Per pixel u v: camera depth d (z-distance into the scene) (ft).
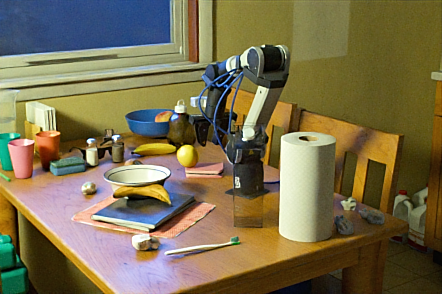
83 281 8.544
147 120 8.417
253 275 4.667
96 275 4.609
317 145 4.916
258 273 4.688
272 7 9.243
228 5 8.850
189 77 8.724
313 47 9.792
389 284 9.683
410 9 10.719
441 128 9.583
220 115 6.377
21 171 6.546
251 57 5.491
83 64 8.150
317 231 5.085
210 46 8.790
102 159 7.205
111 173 6.063
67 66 8.046
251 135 5.163
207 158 7.230
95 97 8.102
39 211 5.732
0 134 6.883
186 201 5.746
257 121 5.718
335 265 5.370
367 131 6.249
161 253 4.911
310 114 6.874
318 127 6.781
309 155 4.926
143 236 4.970
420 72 11.161
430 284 9.680
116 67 8.394
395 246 10.954
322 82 10.031
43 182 6.472
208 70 6.250
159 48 8.687
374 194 11.179
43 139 6.776
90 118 8.124
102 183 6.438
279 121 7.425
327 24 9.845
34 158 7.248
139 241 4.893
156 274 4.586
